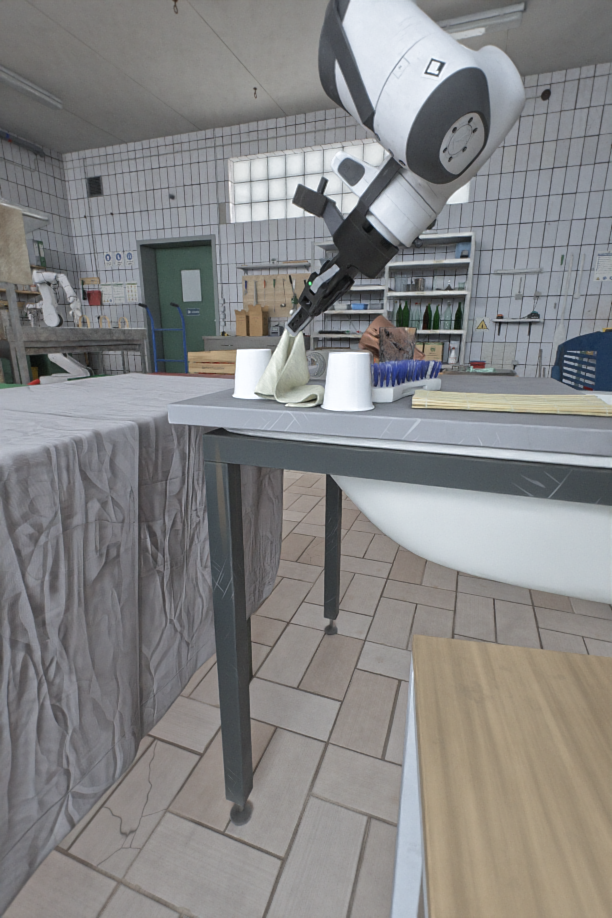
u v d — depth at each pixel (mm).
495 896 213
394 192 492
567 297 4877
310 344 5408
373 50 394
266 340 5539
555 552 583
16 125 5629
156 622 704
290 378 639
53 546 496
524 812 251
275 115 5342
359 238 526
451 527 627
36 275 4975
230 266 6098
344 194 5488
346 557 1847
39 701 500
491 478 514
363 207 510
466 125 401
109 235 6612
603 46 4036
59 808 538
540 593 1596
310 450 583
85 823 843
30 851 504
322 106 5125
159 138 5965
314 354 900
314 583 1658
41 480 474
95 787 589
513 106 445
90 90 4807
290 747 999
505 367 5268
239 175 5862
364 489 677
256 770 947
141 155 6114
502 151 4732
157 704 729
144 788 908
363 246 529
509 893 214
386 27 387
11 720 469
